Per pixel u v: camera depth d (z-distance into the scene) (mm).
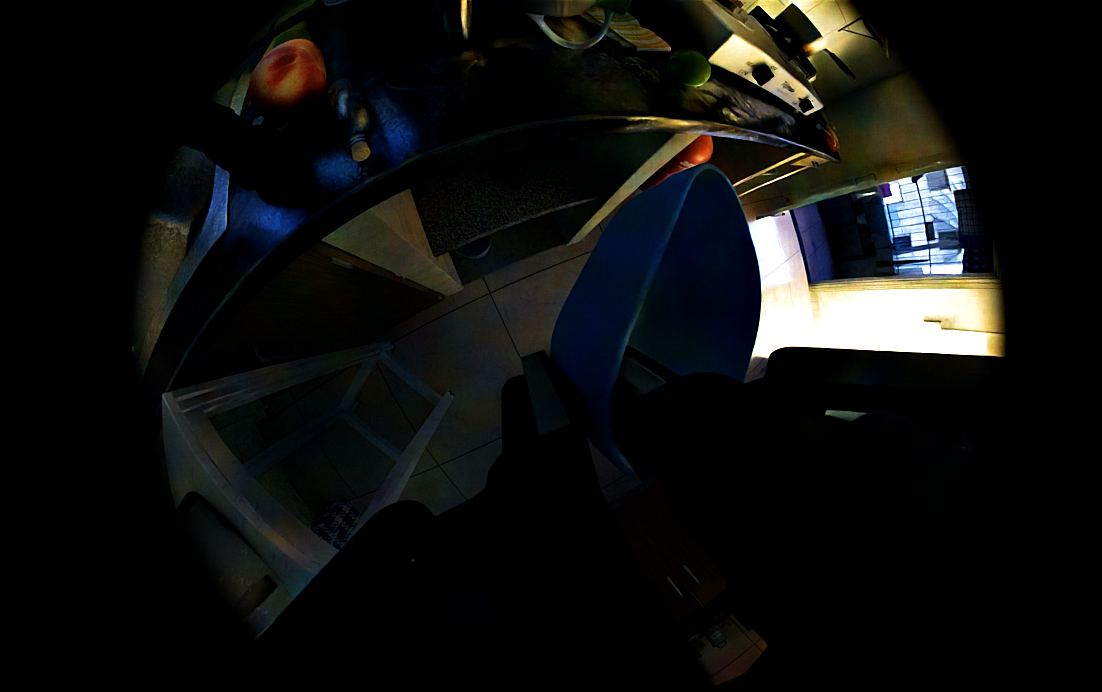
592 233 1060
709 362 111
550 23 150
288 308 215
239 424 431
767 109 281
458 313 926
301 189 109
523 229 940
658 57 195
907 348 796
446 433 936
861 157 682
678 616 438
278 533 93
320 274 215
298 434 420
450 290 829
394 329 852
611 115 182
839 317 1508
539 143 192
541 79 159
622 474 1201
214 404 102
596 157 525
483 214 531
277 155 77
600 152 500
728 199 64
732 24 123
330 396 766
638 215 54
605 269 54
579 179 591
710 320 117
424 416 905
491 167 450
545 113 165
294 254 129
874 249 1499
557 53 159
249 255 95
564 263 1033
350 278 282
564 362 56
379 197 151
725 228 77
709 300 115
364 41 89
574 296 62
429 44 111
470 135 150
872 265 1684
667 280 107
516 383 57
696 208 76
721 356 108
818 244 1900
